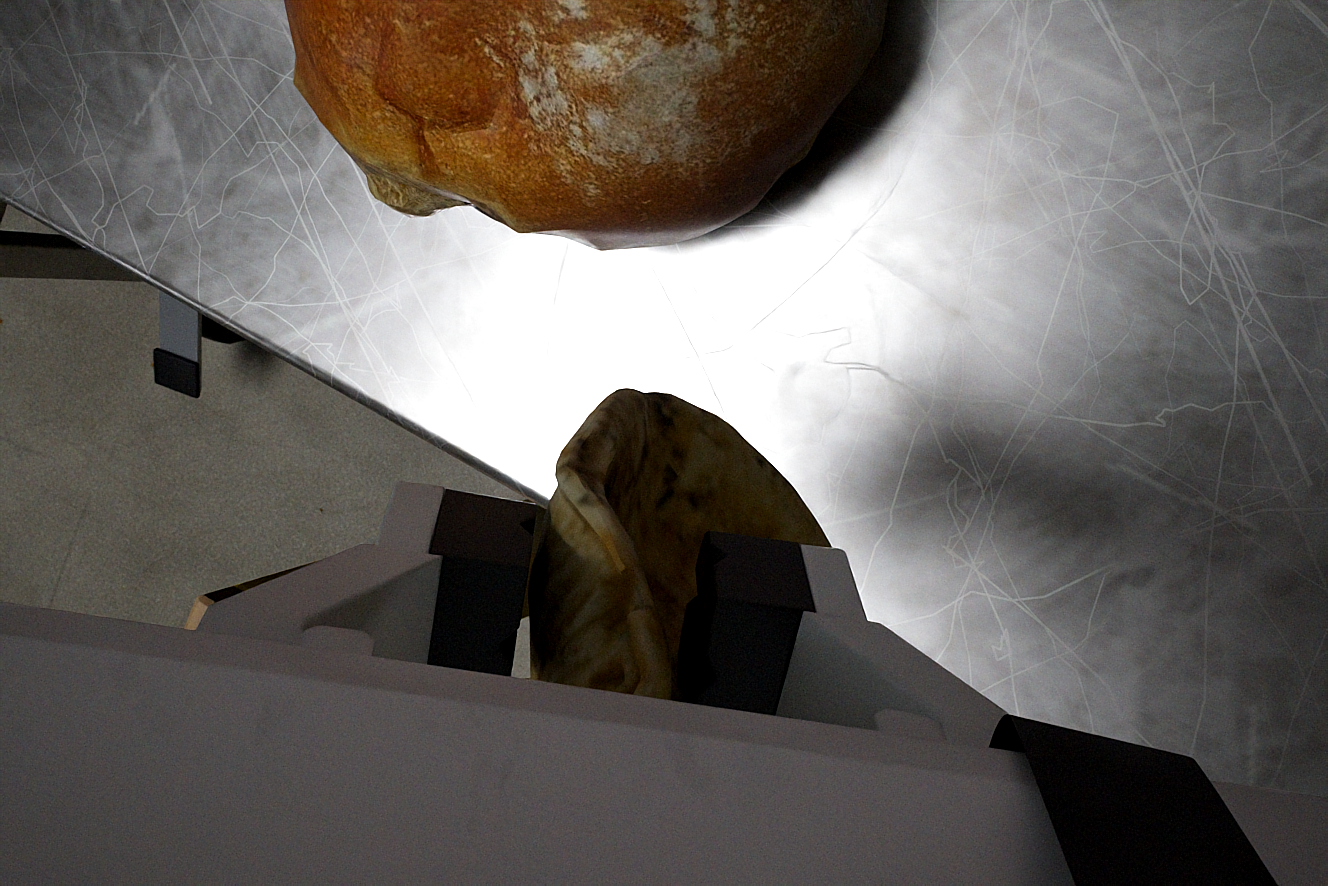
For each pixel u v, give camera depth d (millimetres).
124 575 1393
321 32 216
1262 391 223
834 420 247
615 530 137
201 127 286
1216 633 228
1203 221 224
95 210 296
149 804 82
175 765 85
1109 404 231
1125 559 232
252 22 280
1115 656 234
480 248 267
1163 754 106
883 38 238
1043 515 236
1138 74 225
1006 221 234
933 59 236
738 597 136
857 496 246
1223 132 222
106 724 88
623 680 135
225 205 285
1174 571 230
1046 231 232
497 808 87
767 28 201
